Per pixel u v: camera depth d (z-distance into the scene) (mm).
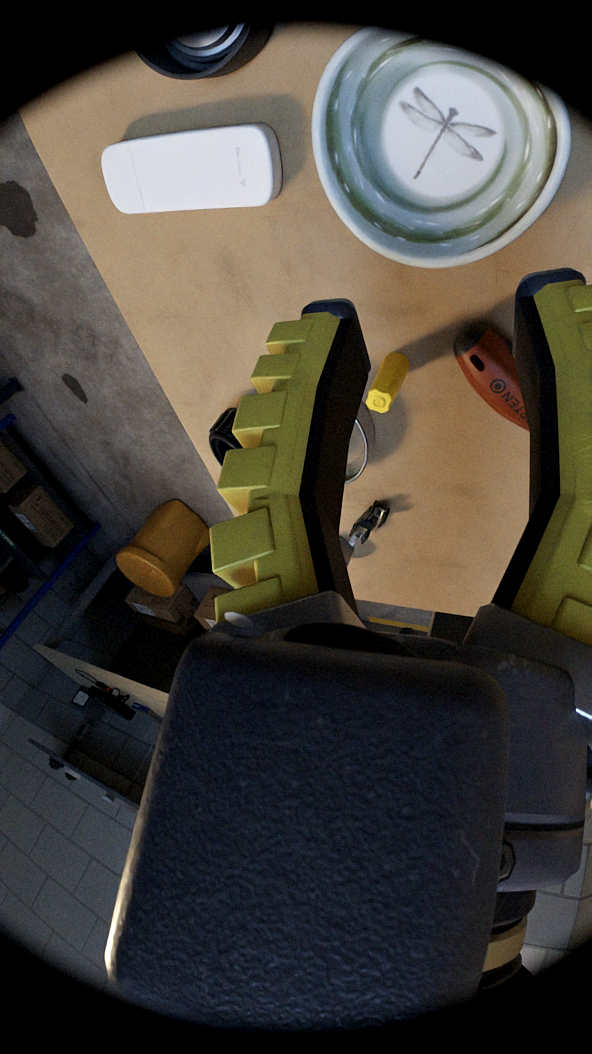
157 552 2150
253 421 89
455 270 191
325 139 154
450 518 305
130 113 186
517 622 54
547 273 80
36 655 3007
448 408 245
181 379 308
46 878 1953
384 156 161
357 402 106
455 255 167
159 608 2499
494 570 325
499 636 54
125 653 2830
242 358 274
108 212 231
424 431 262
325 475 85
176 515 2272
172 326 276
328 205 191
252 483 81
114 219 234
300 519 76
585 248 163
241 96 167
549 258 172
